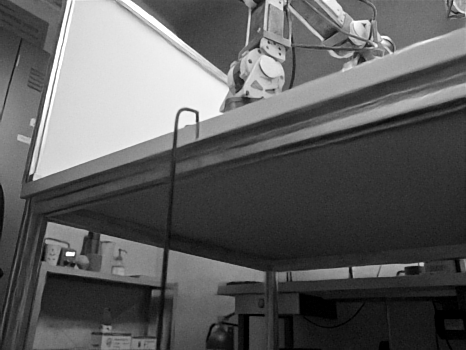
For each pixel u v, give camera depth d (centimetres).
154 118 123.8
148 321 263.4
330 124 46.8
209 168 57.6
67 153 97.5
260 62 70.4
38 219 84.4
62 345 220.4
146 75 125.0
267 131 52.1
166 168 63.1
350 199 81.0
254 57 71.5
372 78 44.2
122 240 266.5
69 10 104.9
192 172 59.2
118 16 120.7
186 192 79.6
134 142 115.3
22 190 86.2
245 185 74.9
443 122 51.3
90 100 106.2
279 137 50.6
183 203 86.5
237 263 135.2
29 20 203.4
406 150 59.2
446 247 117.7
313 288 149.2
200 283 255.8
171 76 134.3
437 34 214.4
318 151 60.3
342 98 46.7
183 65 140.7
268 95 69.4
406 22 227.5
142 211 93.1
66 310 226.2
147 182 63.7
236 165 56.6
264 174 69.5
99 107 108.0
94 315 239.2
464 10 87.8
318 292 154.0
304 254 137.4
